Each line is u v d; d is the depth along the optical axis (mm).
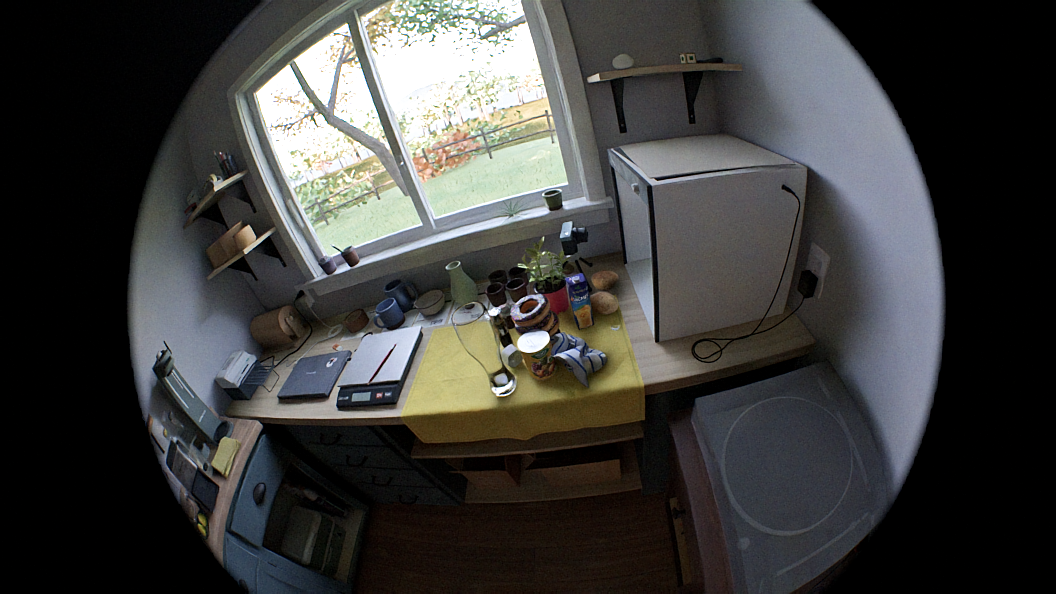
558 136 991
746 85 613
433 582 1047
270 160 952
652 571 926
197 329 906
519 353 815
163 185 613
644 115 864
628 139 915
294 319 1255
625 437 883
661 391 688
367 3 654
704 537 441
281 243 1137
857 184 361
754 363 636
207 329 969
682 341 742
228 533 497
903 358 286
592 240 1139
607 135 911
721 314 708
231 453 702
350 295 1306
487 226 1082
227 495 584
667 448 929
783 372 712
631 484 1170
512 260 1195
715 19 576
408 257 1174
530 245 1156
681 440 620
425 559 1148
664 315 712
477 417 746
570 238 923
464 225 1158
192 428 740
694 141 731
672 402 770
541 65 846
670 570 905
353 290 1289
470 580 1045
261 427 863
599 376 730
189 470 470
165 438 521
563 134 987
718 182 518
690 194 538
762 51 472
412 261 1185
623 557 1010
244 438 786
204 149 799
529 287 1112
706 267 631
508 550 1142
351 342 1137
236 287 1186
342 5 589
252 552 559
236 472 673
